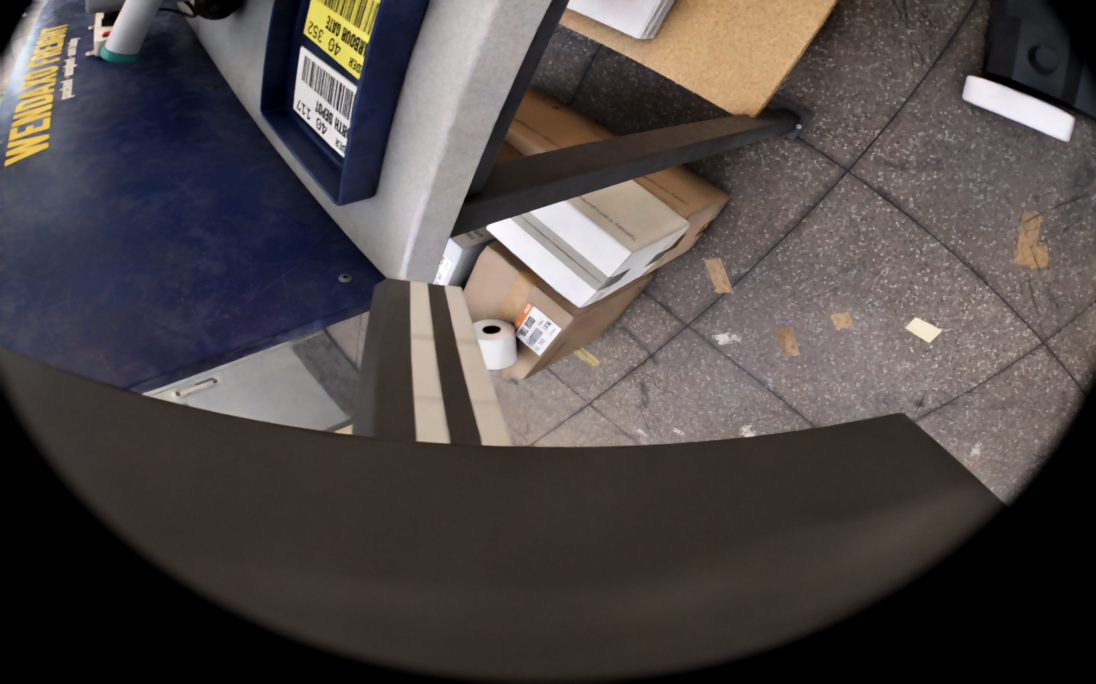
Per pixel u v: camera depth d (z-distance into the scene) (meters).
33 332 0.187
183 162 0.351
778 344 1.045
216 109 0.421
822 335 0.961
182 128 0.383
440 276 1.249
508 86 0.232
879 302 0.850
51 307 0.207
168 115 0.391
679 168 1.034
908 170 0.733
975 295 0.697
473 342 0.069
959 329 0.734
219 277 0.283
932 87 0.644
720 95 0.735
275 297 0.288
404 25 0.207
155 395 2.403
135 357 0.215
